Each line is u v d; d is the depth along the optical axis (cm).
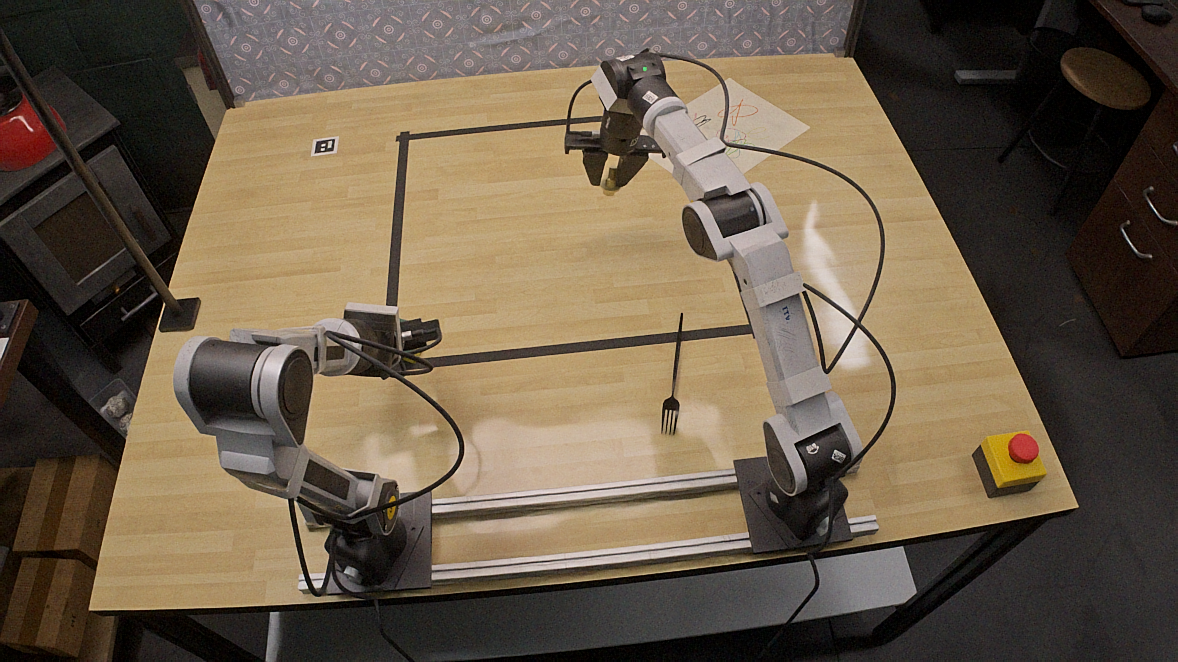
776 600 144.0
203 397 54.7
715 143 84.6
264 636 163.2
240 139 142.8
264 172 136.5
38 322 220.1
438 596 90.1
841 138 138.0
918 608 135.3
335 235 126.0
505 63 150.5
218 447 58.0
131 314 194.9
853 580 145.7
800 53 154.6
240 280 120.6
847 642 159.7
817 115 142.2
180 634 102.4
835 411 81.7
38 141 157.4
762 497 92.8
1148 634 154.4
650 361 109.1
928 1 319.9
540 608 144.6
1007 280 220.6
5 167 157.4
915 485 96.1
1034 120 234.6
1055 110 271.5
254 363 54.4
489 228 125.8
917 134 262.4
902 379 106.0
